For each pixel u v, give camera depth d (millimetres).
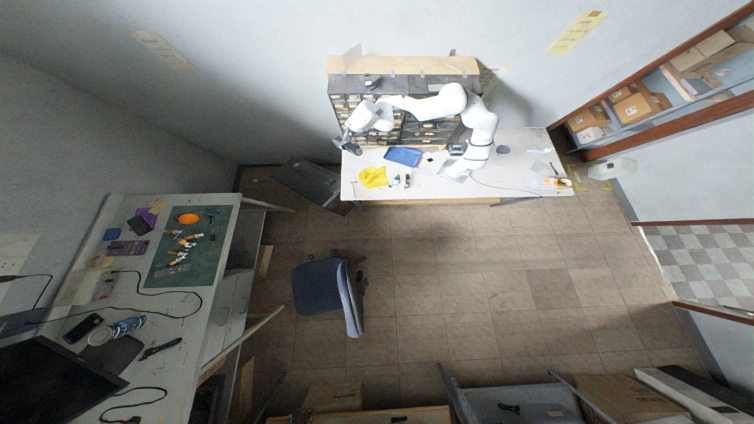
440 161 1145
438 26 634
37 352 632
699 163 1419
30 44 655
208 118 1099
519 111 1115
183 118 1092
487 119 568
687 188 1478
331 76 683
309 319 1448
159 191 1160
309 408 1091
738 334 1289
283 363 1347
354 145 762
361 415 1089
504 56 752
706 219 1392
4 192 678
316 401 1184
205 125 1168
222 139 1345
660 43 716
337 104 748
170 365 737
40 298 742
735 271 1681
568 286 1592
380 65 712
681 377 1299
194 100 949
